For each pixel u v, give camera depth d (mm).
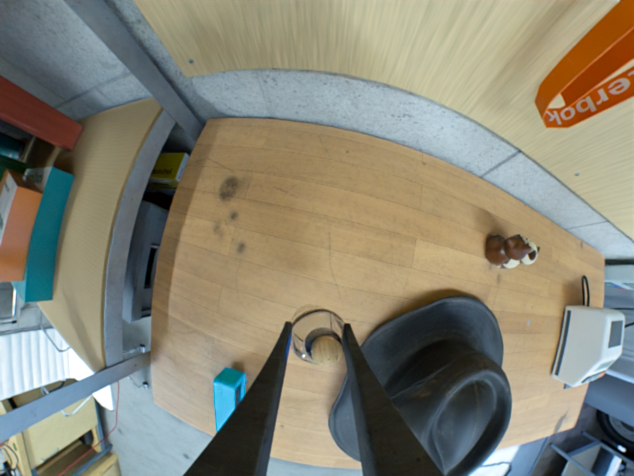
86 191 201
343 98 239
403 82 162
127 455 860
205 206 288
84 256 184
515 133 142
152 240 389
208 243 280
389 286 263
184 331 263
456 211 273
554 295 235
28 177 163
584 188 129
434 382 160
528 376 214
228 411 193
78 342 164
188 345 259
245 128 304
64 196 195
